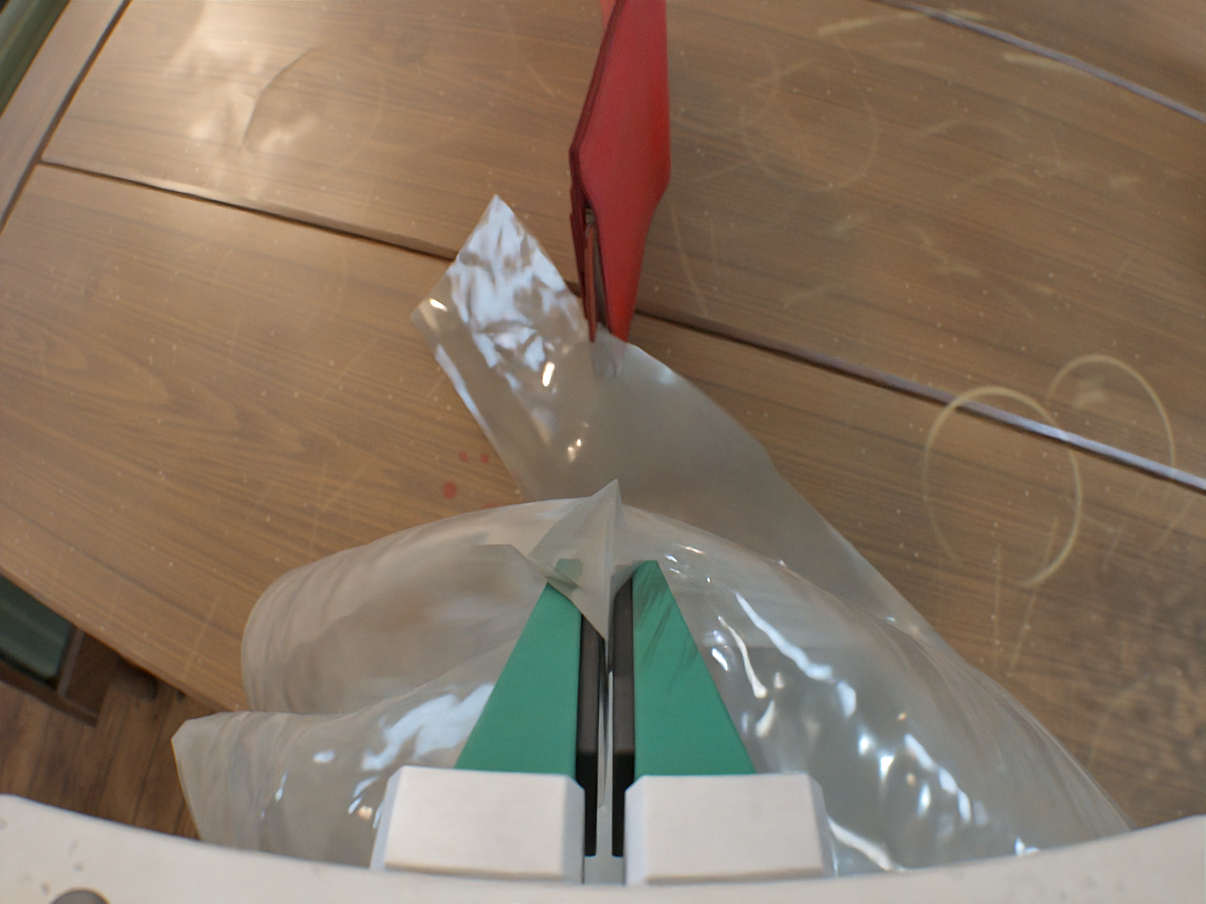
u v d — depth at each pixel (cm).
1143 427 35.5
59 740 111.0
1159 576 33.0
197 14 50.6
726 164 42.2
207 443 39.1
